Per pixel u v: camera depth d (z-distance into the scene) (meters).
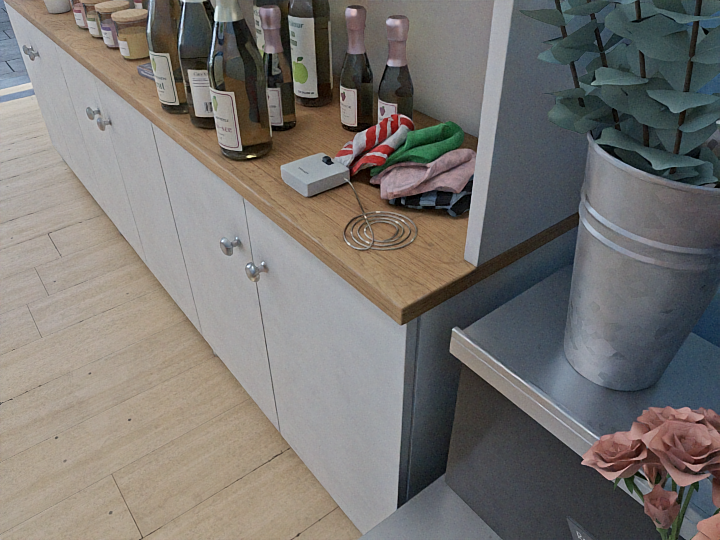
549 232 0.751
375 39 1.077
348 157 0.835
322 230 0.743
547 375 0.568
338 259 0.695
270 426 1.394
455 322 0.717
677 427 0.337
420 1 0.948
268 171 0.875
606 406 0.536
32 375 1.528
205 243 1.171
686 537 0.452
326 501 1.234
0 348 1.610
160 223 1.420
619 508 0.521
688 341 0.603
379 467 0.886
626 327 0.494
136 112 1.214
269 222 0.860
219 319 1.316
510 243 0.700
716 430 0.342
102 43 1.451
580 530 0.329
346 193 0.819
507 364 0.565
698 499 0.458
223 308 1.252
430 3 0.933
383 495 0.919
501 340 0.608
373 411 0.822
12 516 1.203
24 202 2.267
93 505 1.226
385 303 0.644
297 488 1.259
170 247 1.432
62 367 1.551
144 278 1.865
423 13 0.954
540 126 0.618
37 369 1.545
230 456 1.326
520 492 0.642
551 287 0.678
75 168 2.215
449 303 0.686
